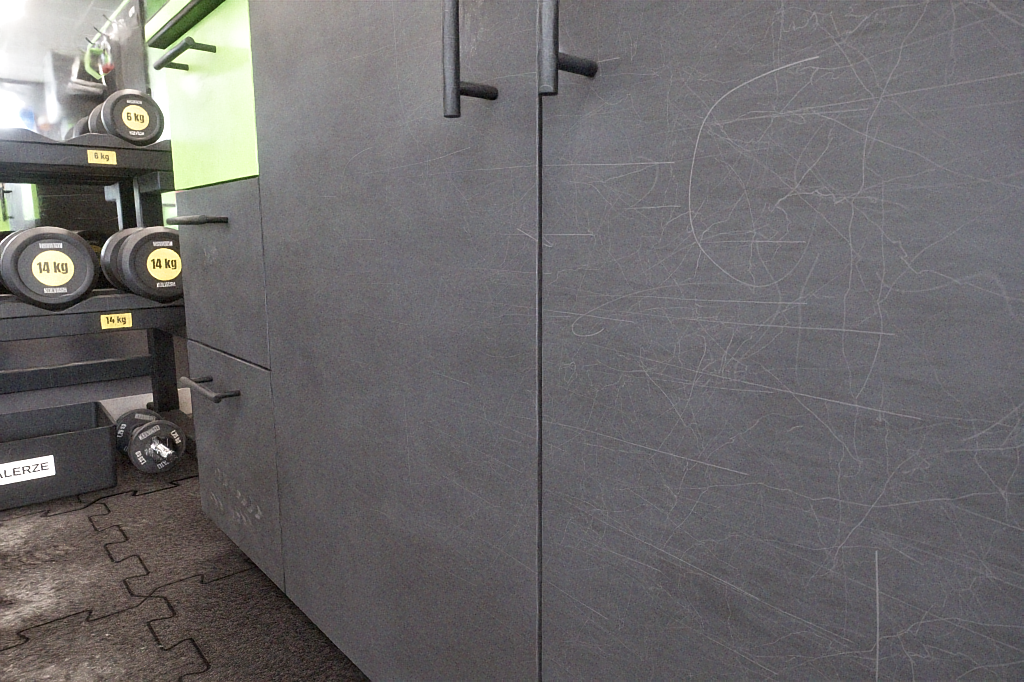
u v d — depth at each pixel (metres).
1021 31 0.246
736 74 0.333
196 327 1.096
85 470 1.480
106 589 1.084
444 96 0.446
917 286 0.282
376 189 0.611
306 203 0.727
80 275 1.414
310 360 0.764
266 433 0.899
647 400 0.399
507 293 0.486
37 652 0.920
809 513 0.329
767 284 0.333
